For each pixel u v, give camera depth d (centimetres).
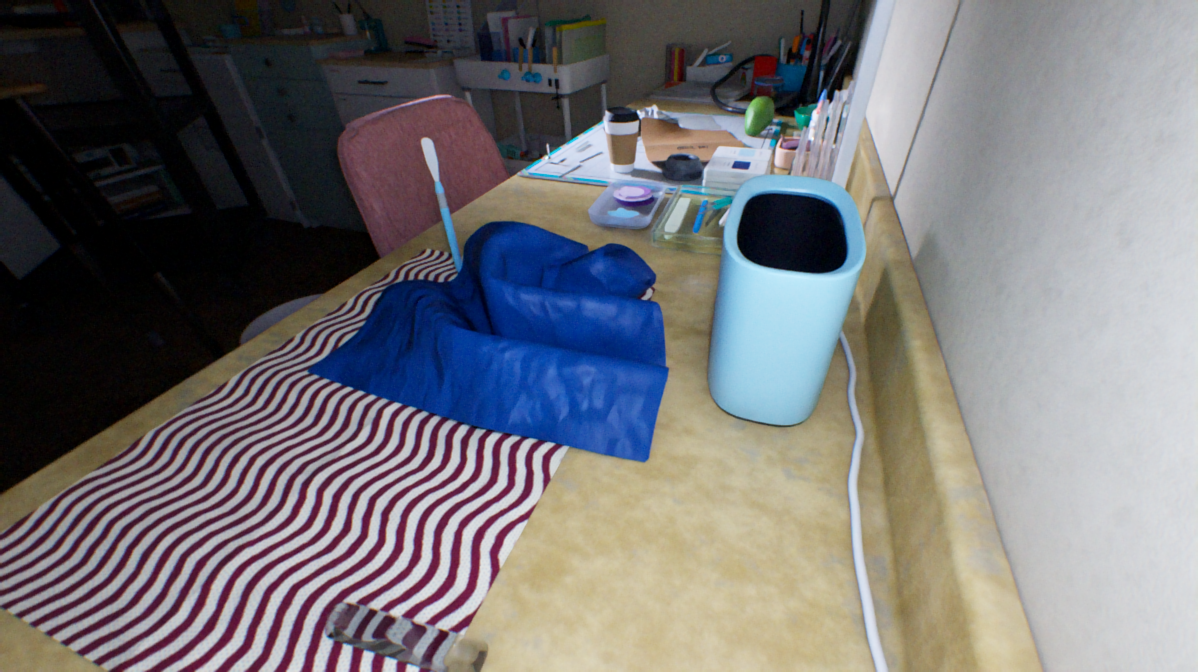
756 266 30.8
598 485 33.7
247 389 42.1
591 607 27.0
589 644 25.5
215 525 31.4
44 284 160.5
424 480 34.1
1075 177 21.4
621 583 28.1
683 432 37.6
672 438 37.1
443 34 193.0
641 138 108.4
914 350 32.9
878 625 26.1
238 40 189.1
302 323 50.5
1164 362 14.9
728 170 76.0
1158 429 14.7
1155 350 15.4
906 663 24.1
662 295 54.3
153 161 242.9
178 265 173.3
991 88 32.8
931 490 25.1
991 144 31.0
